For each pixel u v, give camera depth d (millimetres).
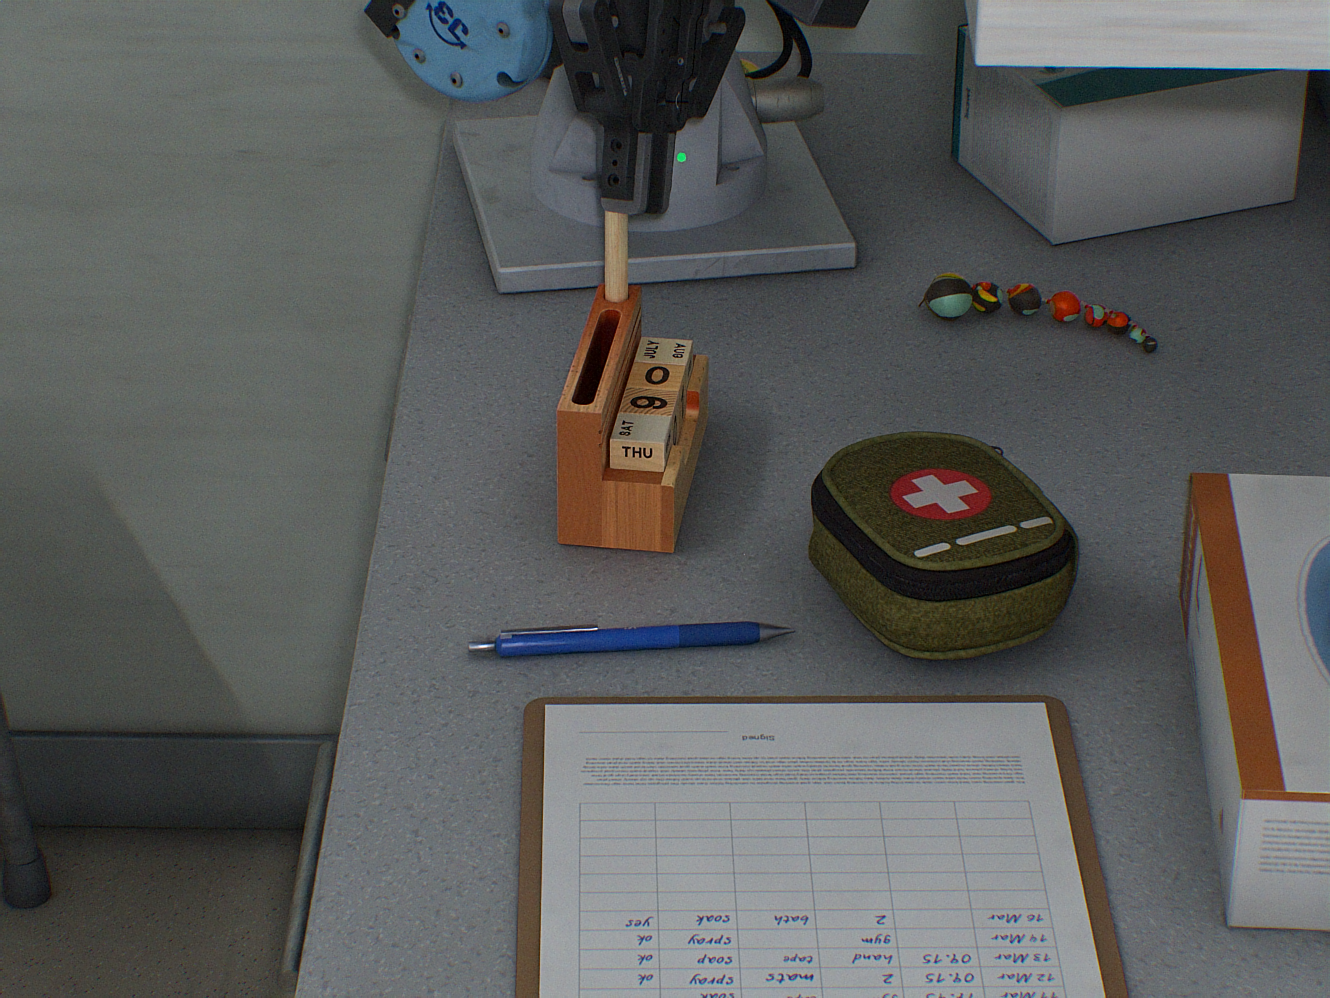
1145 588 1540
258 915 2771
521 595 1531
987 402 1688
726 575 1547
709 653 1491
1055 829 1374
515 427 1663
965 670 1481
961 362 1724
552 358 1724
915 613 1458
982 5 980
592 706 1447
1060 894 1337
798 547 1568
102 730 2838
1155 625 1514
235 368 2667
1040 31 984
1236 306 1780
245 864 2830
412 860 1360
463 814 1387
